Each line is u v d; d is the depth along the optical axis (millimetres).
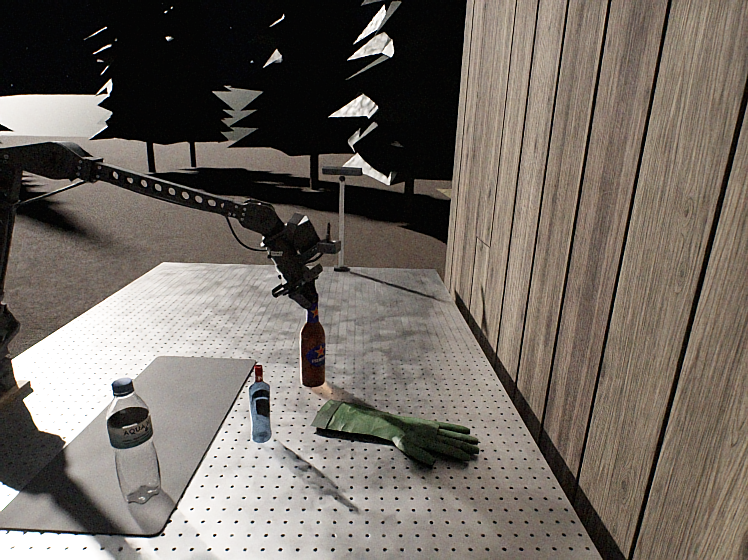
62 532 681
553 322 1061
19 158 852
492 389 1128
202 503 747
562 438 1002
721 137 579
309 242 1031
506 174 1412
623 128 798
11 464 814
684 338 638
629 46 784
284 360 1233
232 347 1296
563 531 719
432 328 1479
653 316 705
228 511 734
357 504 758
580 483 915
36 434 897
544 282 1116
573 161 980
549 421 1071
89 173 889
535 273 1173
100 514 713
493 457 884
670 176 673
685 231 640
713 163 591
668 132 679
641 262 738
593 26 906
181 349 1272
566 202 1009
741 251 544
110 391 1055
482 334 1634
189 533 690
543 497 788
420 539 696
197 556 653
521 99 1295
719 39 584
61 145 861
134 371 1147
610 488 809
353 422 947
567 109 1013
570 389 971
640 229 742
